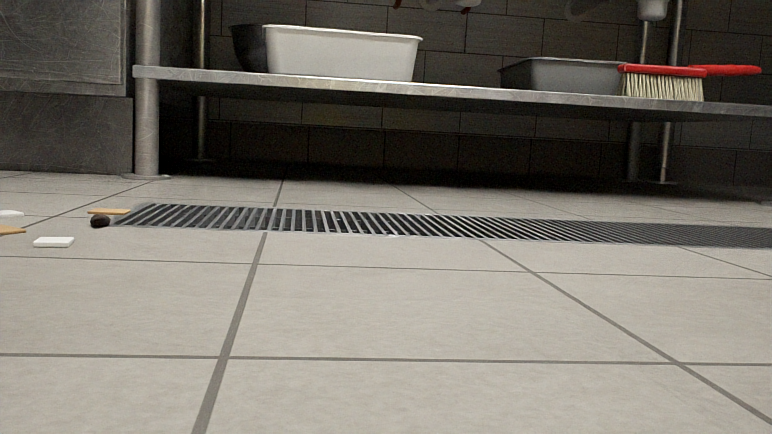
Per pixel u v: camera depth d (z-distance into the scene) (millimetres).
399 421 232
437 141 1846
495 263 535
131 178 1097
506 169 1879
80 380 253
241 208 811
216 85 1186
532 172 1888
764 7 1910
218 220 701
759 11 1910
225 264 475
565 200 1152
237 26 1469
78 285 394
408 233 672
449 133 1851
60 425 215
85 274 422
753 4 1905
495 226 761
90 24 1059
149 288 396
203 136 1712
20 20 1047
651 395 269
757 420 250
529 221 841
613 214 964
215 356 287
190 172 1322
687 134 1932
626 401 261
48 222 617
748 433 238
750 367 311
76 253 485
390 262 516
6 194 809
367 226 705
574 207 1036
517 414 243
